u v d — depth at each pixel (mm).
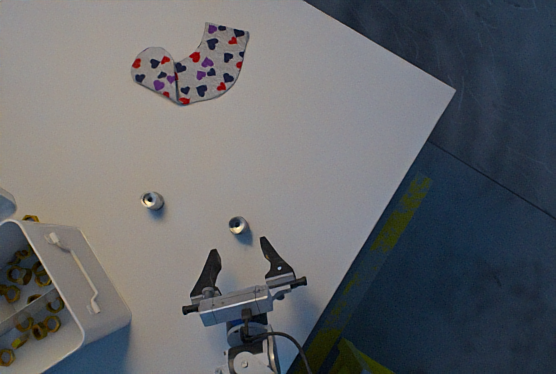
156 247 863
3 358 841
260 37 906
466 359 1597
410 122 883
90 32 912
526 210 1650
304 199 870
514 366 1592
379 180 872
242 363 623
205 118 889
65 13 917
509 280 1624
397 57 898
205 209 870
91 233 868
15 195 878
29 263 859
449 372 1593
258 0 914
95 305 720
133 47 907
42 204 875
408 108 886
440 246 1640
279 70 898
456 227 1647
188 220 868
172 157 882
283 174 875
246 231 864
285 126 885
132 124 890
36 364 839
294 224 865
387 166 874
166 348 843
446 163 1673
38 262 849
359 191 870
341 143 880
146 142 886
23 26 915
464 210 1653
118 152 884
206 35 903
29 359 840
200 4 915
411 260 1636
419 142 879
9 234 733
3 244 756
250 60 901
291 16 910
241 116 889
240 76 898
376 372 1452
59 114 894
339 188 871
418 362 1598
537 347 1598
